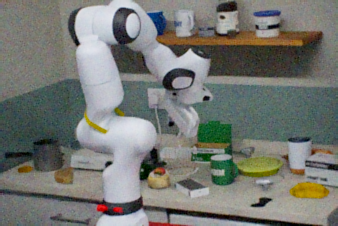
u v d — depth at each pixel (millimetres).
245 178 3148
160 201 3006
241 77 3424
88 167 3378
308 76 3286
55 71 3769
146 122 2542
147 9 3561
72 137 3894
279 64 3333
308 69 3280
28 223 3357
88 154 3407
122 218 2587
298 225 2820
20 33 3559
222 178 3081
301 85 3308
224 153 3327
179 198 2990
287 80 3332
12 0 3508
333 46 3211
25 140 3614
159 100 3611
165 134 3646
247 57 3392
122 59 3677
